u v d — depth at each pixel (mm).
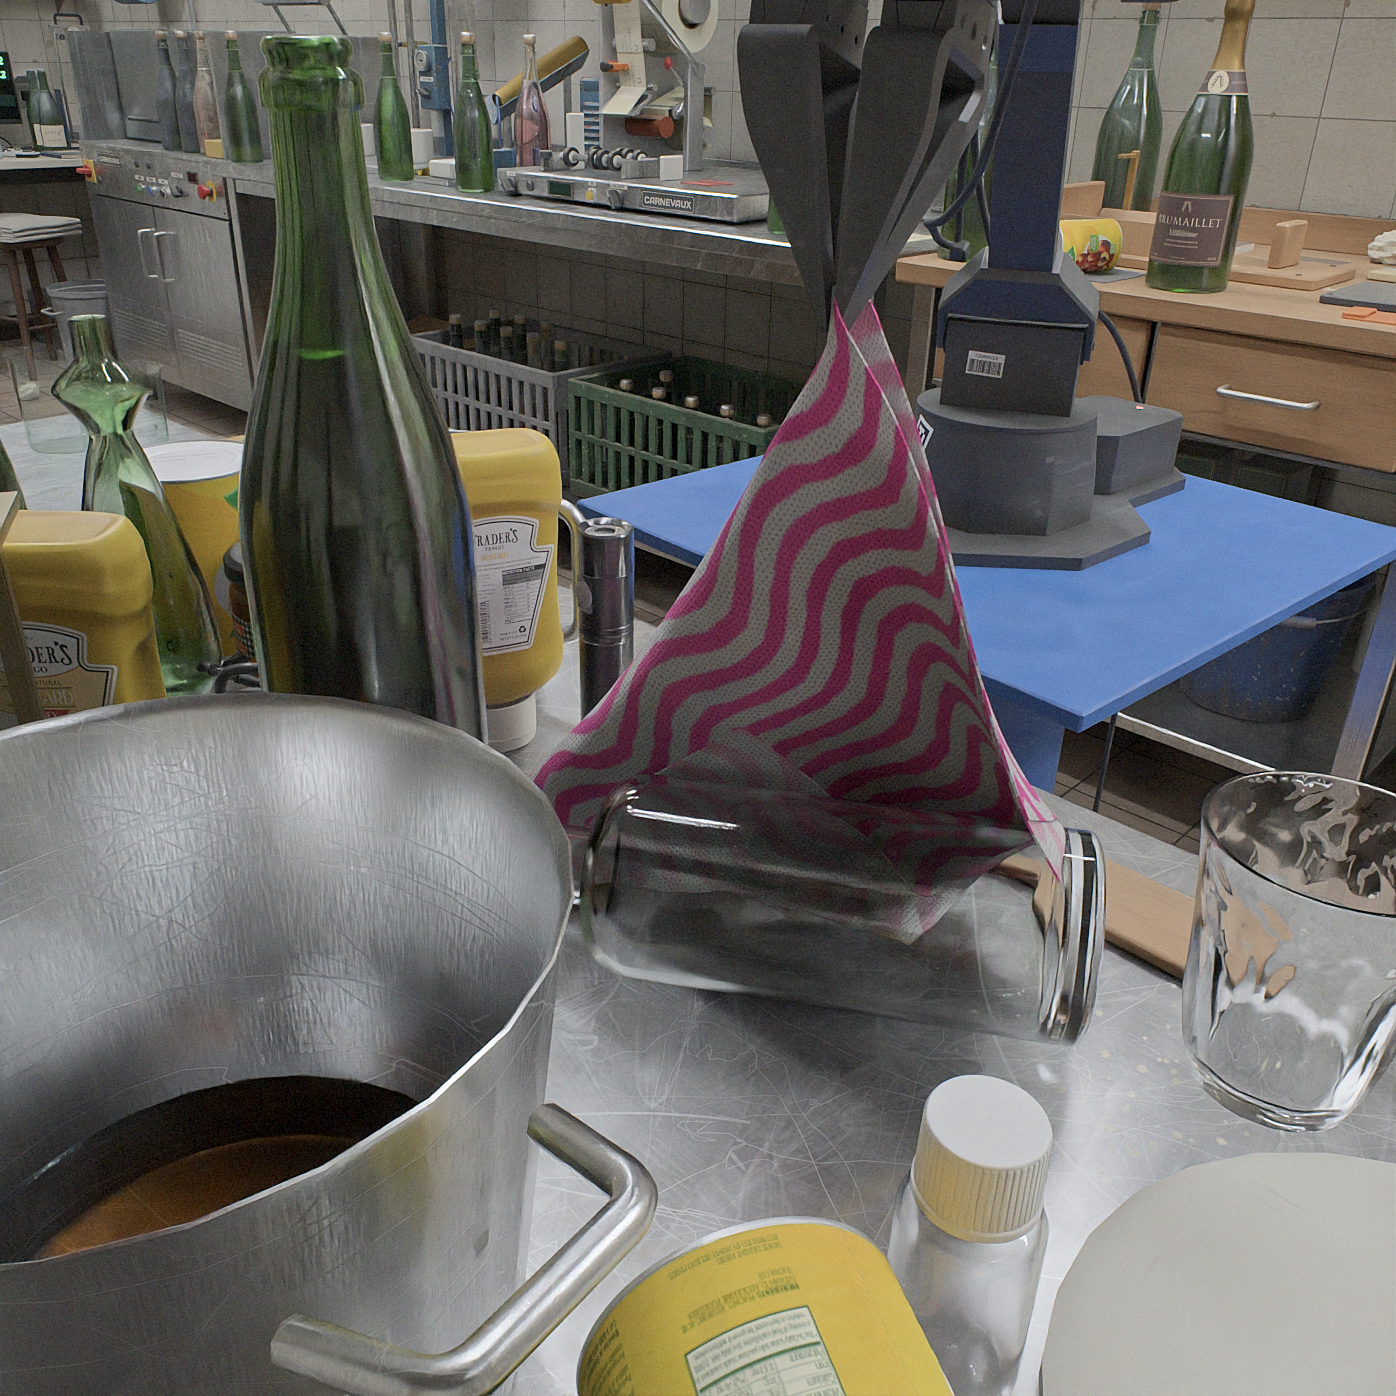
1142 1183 369
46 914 310
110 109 4104
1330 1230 343
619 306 3498
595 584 527
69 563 420
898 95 308
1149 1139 384
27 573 420
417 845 316
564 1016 428
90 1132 333
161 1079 342
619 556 523
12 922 305
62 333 4398
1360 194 2146
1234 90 1653
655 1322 251
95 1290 175
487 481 525
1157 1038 424
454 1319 237
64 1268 170
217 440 689
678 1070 406
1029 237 764
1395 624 1677
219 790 321
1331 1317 319
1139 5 2298
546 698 638
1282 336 1633
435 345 3154
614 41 2678
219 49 3391
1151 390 1794
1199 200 1695
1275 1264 333
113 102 4103
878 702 432
